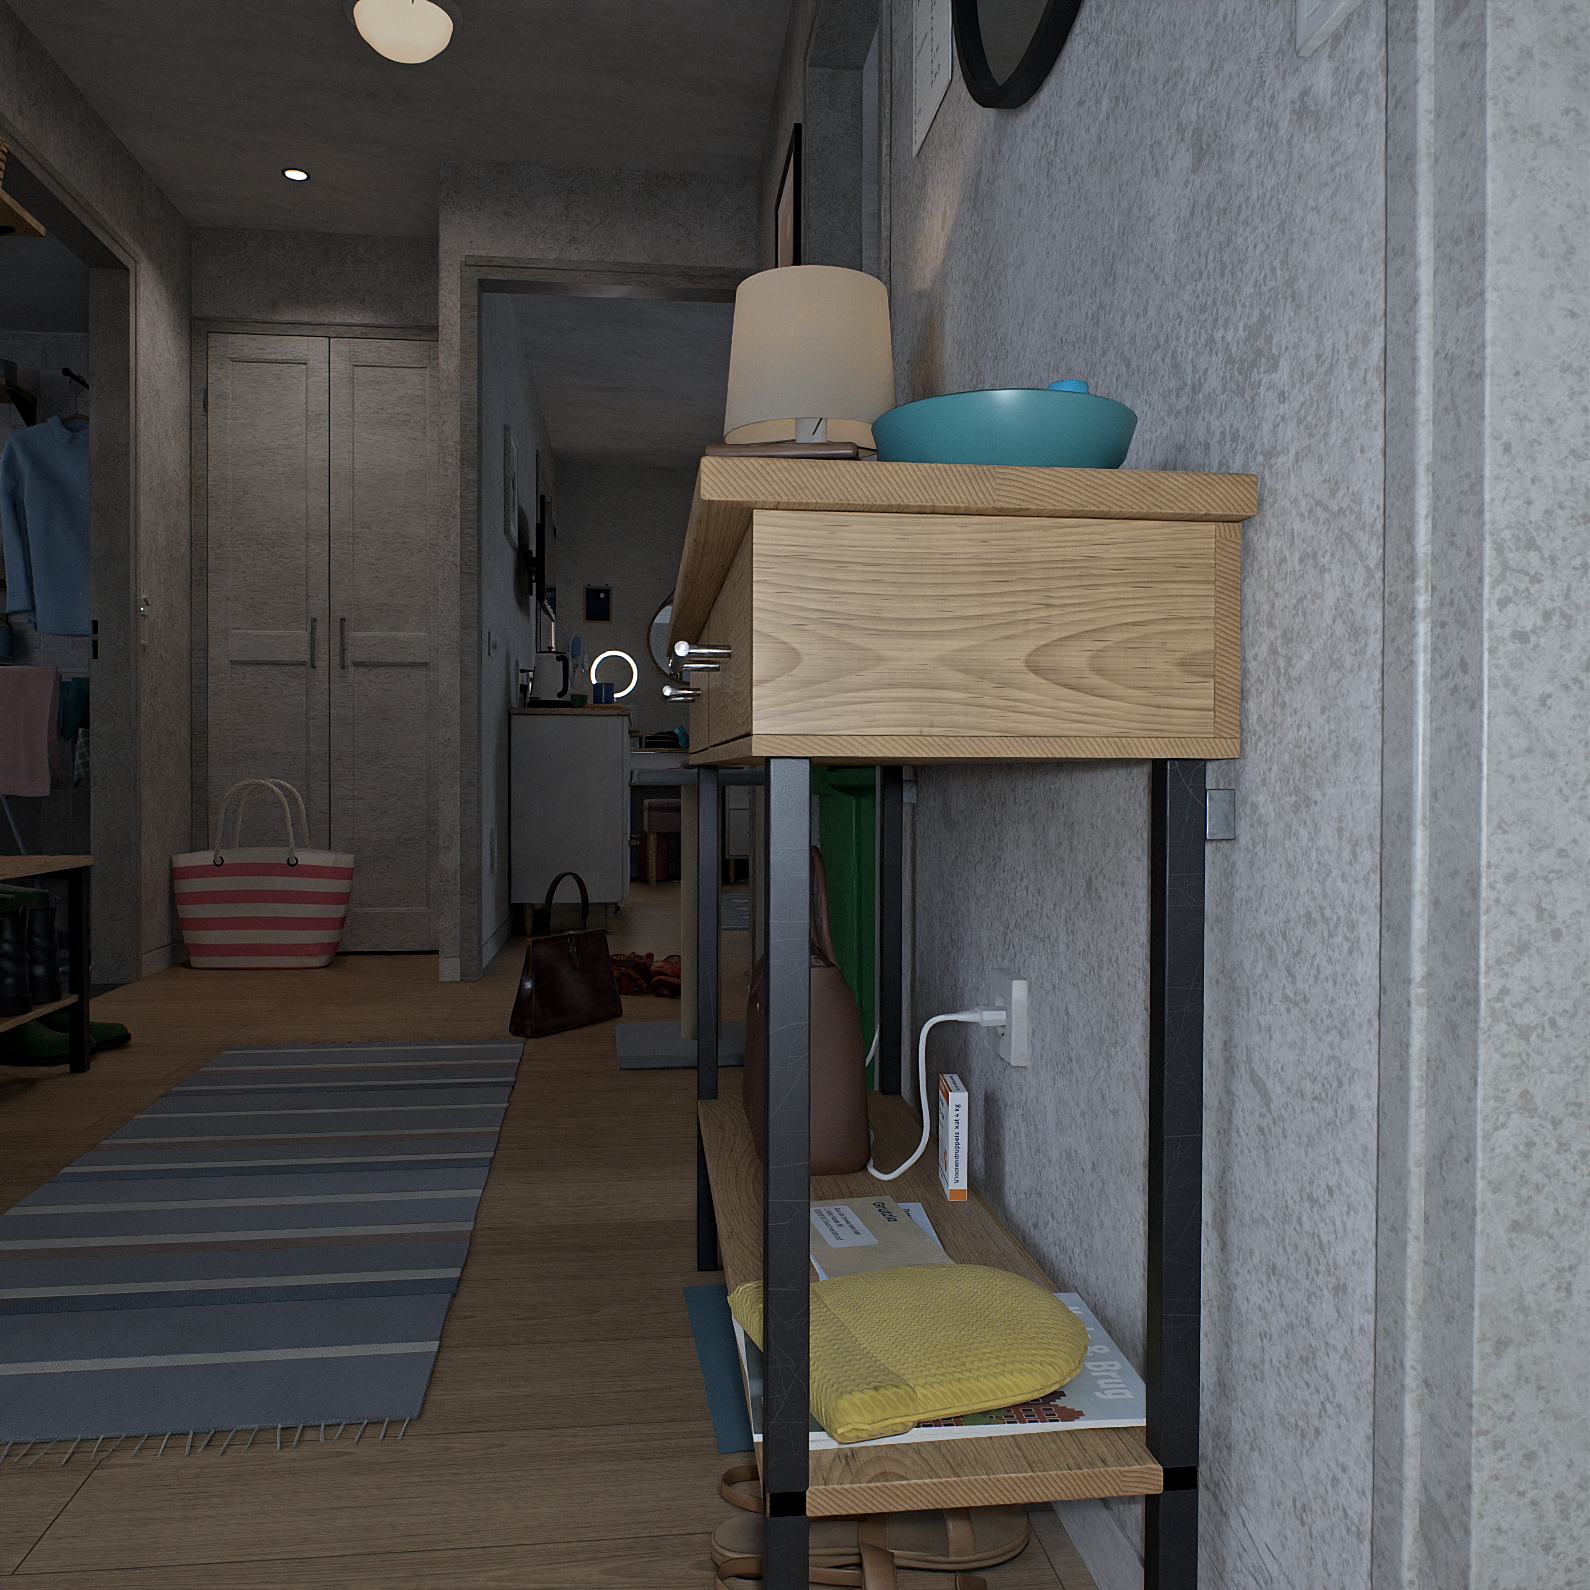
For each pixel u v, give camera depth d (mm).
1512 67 541
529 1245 1760
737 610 854
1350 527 662
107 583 3881
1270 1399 744
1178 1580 789
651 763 7430
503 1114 2413
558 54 3358
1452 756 565
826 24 2597
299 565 4485
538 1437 1251
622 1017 3400
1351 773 661
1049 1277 1148
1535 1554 553
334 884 4231
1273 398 743
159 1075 2729
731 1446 1232
